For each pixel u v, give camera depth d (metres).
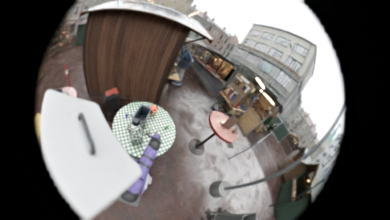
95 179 0.056
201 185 1.438
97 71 1.191
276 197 1.283
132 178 0.131
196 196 1.204
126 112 0.818
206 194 1.294
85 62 0.865
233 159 2.365
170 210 0.817
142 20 0.912
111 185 0.075
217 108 3.617
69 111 0.077
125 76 1.612
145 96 2.202
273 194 1.455
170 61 1.714
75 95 0.462
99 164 0.089
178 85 3.888
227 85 3.352
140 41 1.210
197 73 7.034
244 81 2.562
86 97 1.305
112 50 1.081
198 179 1.531
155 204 0.818
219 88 4.847
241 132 3.793
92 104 0.188
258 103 4.907
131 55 1.342
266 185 1.852
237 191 1.505
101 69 1.219
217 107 3.625
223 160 2.190
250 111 3.537
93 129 0.137
